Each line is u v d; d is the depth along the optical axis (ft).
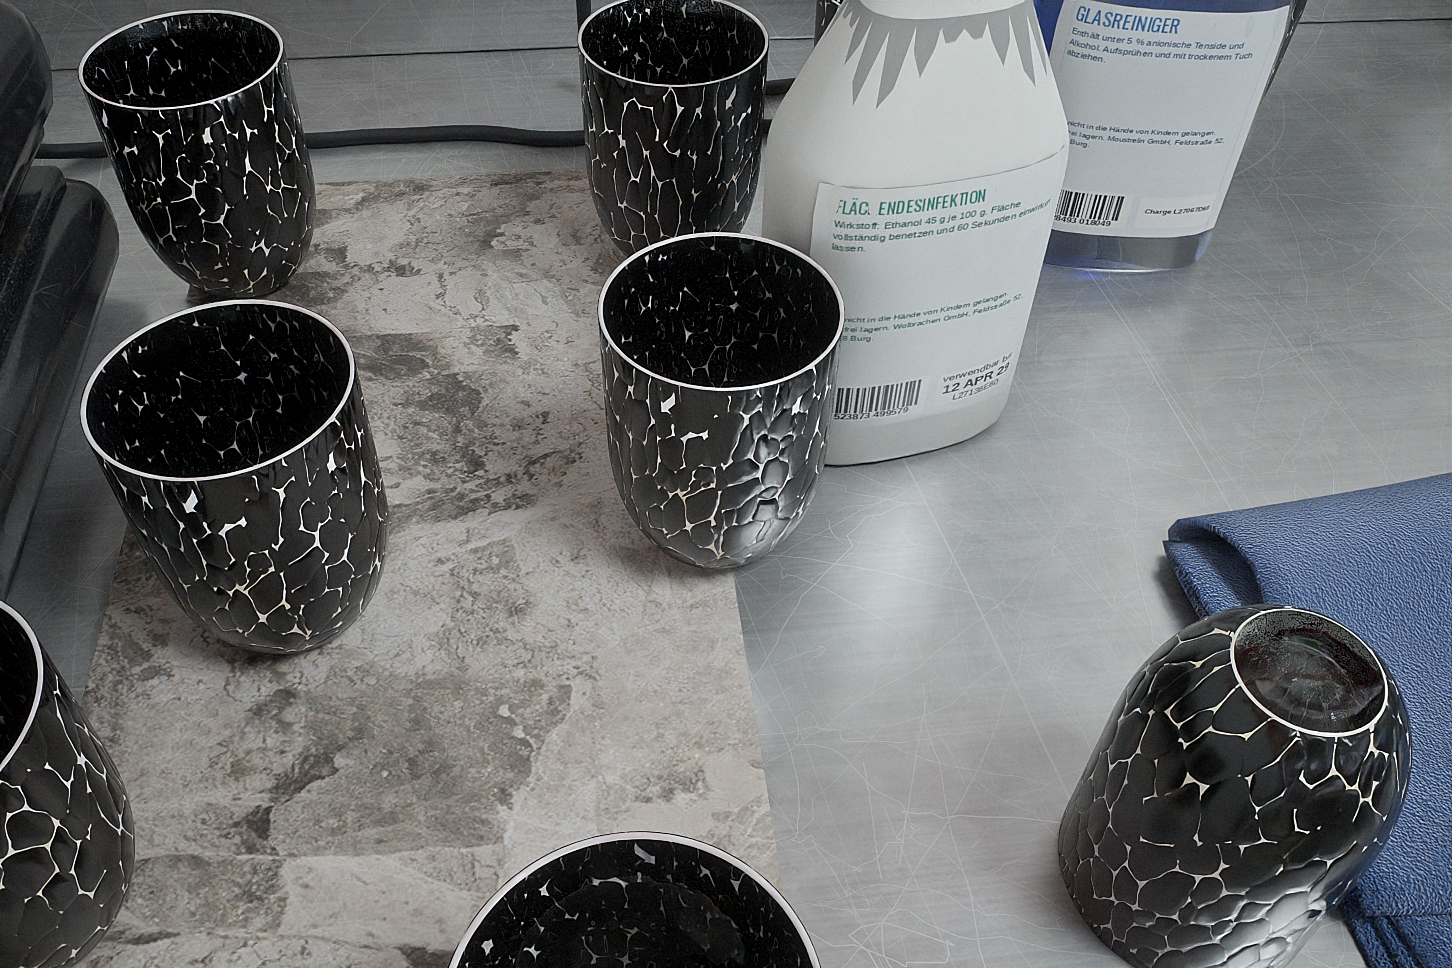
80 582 1.391
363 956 1.116
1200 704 0.964
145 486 1.064
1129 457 1.564
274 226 1.605
